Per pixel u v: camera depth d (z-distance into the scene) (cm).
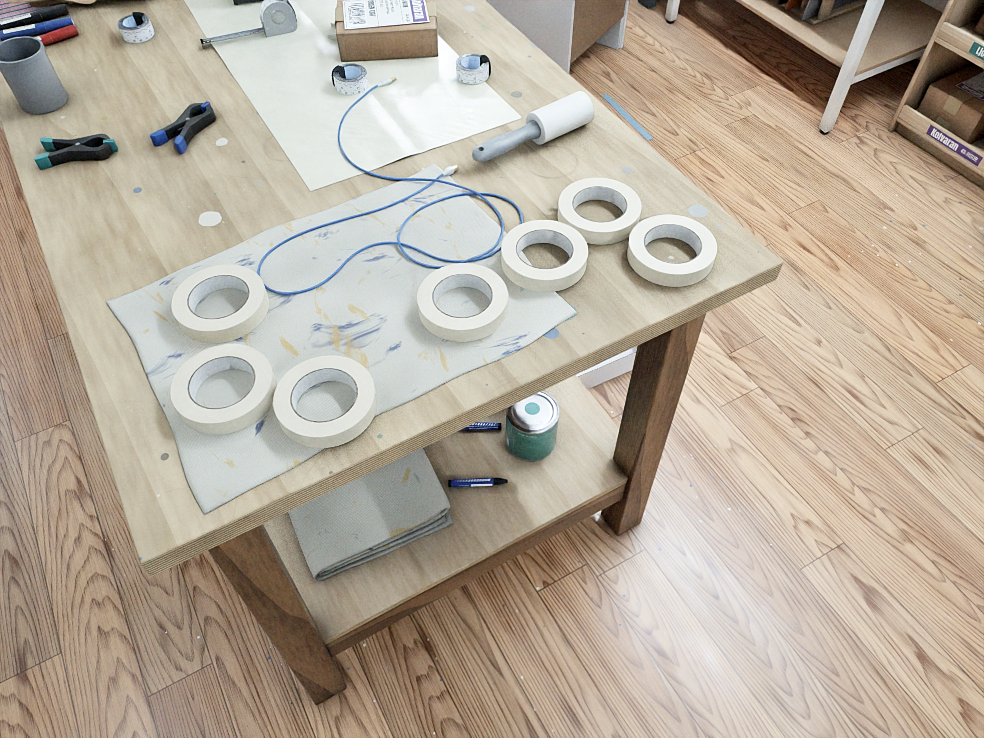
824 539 175.3
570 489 155.9
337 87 134.3
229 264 106.0
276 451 90.3
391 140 126.1
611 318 102.4
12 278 229.3
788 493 182.5
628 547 174.6
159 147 126.2
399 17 139.1
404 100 133.2
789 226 238.6
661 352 124.7
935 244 232.7
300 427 89.4
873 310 217.1
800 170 254.9
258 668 159.6
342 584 144.4
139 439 91.8
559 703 154.6
